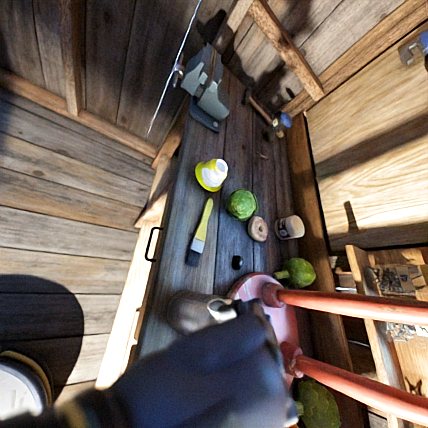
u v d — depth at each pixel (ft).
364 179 2.083
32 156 3.207
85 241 3.299
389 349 1.462
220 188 1.834
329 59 2.758
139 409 0.242
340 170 2.333
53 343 2.739
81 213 3.383
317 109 2.944
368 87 2.377
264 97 3.308
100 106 3.742
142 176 4.327
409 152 1.840
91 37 2.713
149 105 3.617
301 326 1.993
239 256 1.619
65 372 2.732
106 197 3.727
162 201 2.546
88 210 3.462
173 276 1.266
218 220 1.702
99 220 3.522
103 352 3.042
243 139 2.383
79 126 3.809
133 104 3.630
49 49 2.893
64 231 3.166
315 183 2.845
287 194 2.717
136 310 2.881
